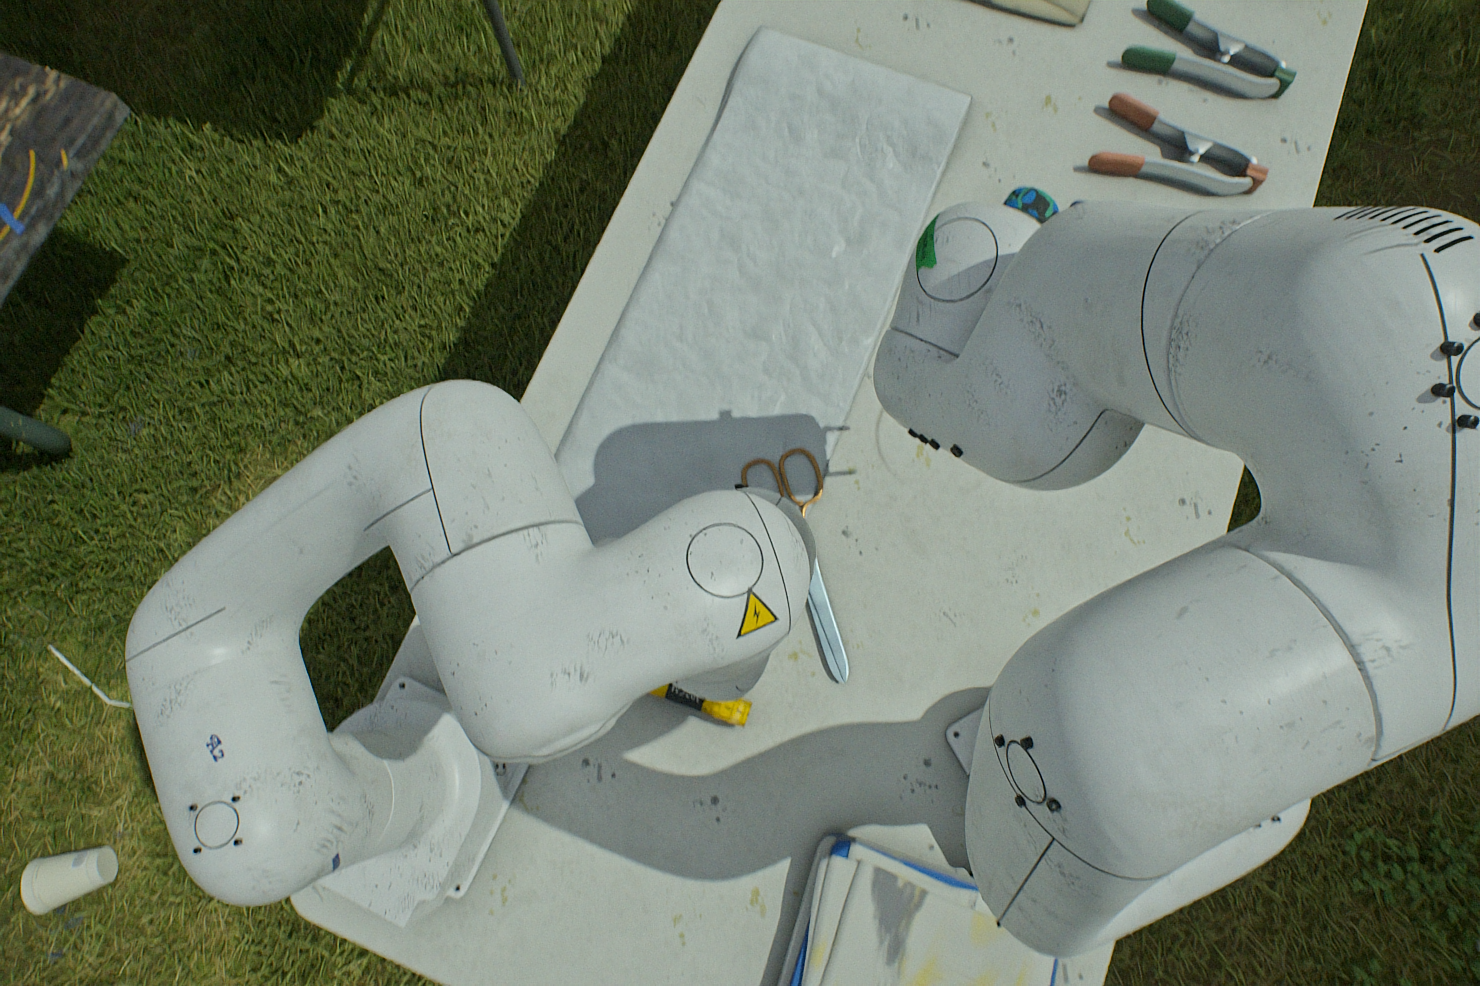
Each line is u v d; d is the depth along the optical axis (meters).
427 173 1.620
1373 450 0.223
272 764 0.415
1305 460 0.237
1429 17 1.714
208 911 1.320
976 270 0.413
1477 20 1.721
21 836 1.364
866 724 0.682
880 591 0.709
